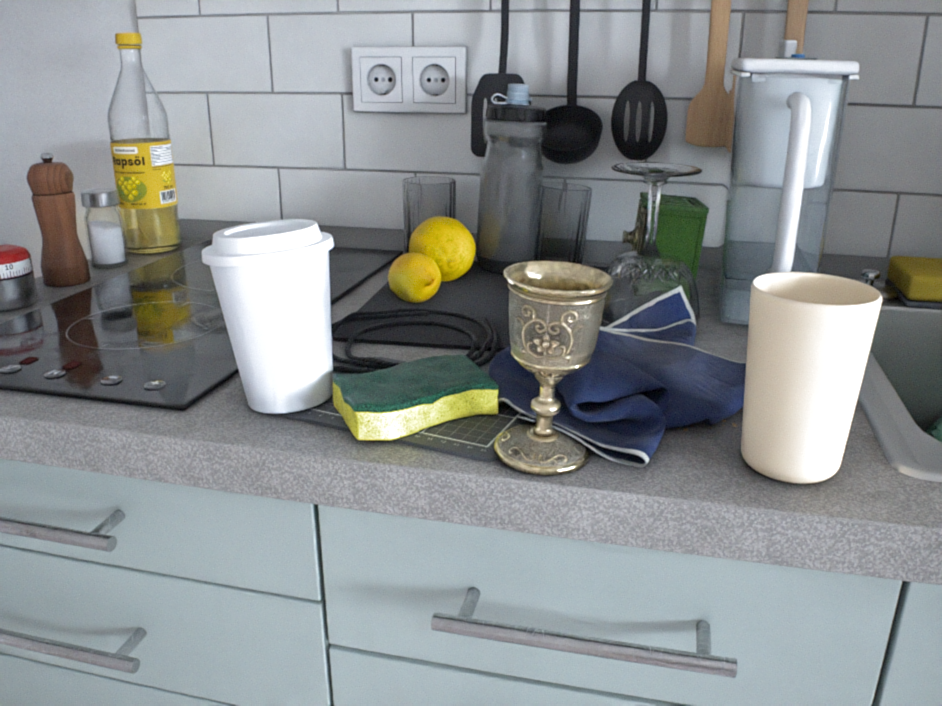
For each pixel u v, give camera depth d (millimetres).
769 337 473
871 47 898
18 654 727
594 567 549
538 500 506
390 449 545
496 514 517
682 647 554
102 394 617
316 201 1120
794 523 471
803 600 520
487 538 561
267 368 574
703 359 659
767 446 495
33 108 1186
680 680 564
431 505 527
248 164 1125
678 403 579
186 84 1107
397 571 589
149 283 916
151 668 689
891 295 870
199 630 659
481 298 865
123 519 633
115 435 570
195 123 1123
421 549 577
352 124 1071
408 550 580
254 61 1073
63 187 892
